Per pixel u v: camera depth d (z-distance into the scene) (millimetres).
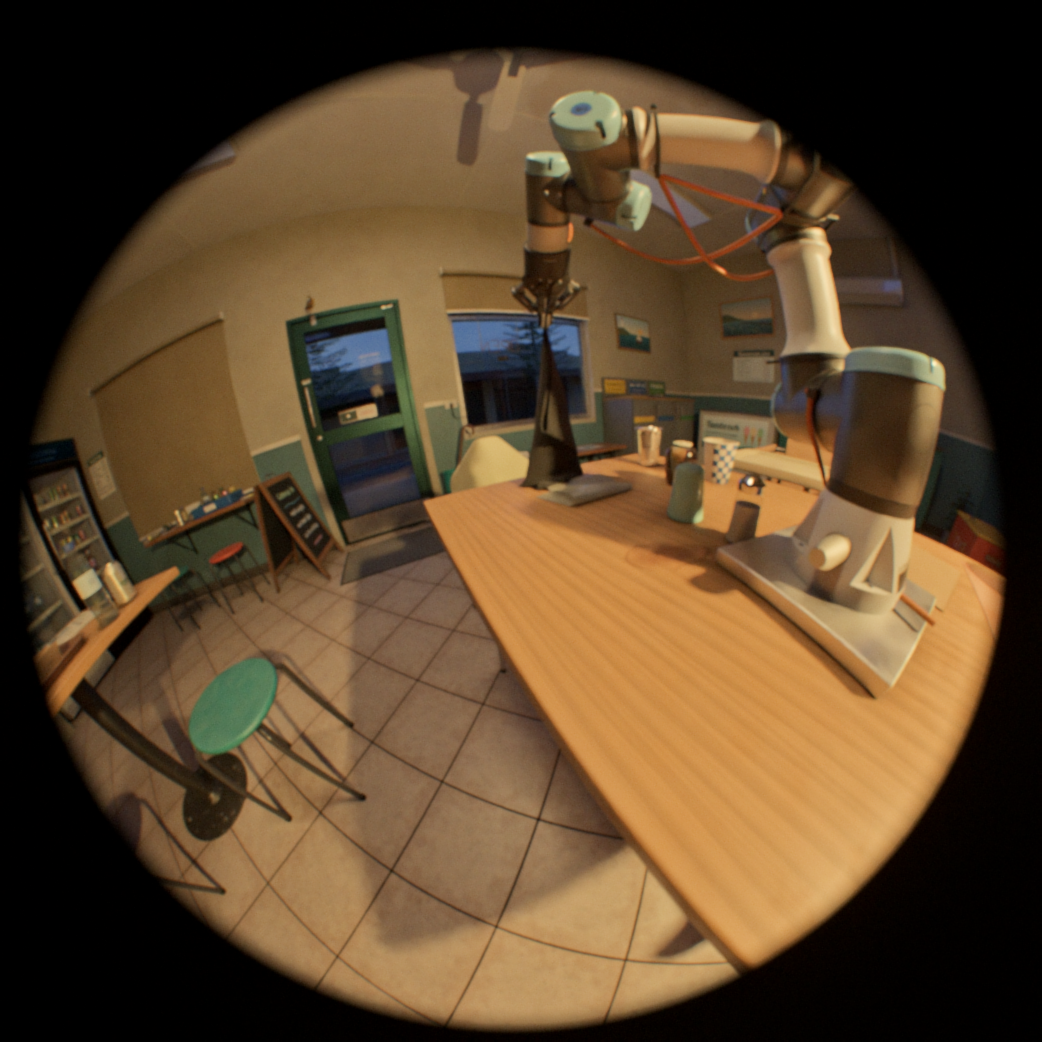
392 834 454
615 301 2429
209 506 1328
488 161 905
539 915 271
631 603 217
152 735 470
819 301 113
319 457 1917
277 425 1650
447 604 1394
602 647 181
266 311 1227
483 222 1571
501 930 241
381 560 1928
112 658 728
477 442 1041
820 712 87
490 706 846
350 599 1514
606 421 2949
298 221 955
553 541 336
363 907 255
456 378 2166
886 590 98
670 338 2955
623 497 449
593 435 3022
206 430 1332
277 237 949
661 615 198
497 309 2015
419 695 901
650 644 175
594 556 292
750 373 2482
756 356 2302
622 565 269
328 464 1973
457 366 2185
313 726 750
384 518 2371
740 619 173
